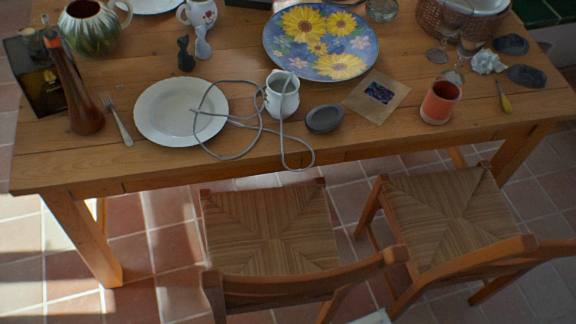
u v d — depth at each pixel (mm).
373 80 1403
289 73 1239
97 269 1596
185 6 1391
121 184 1249
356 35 1475
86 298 1720
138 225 1906
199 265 1828
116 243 1854
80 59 1359
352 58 1418
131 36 1433
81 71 1332
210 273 827
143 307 1717
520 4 2281
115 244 1851
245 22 1514
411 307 1799
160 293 1752
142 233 1888
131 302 1725
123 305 1716
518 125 1372
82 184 1135
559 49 2525
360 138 1270
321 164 1389
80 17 1385
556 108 1397
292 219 1477
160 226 1913
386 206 1580
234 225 1442
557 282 1906
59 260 1795
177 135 1220
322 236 1441
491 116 1356
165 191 2009
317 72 1363
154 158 1178
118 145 1193
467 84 1427
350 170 2150
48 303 1700
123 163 1162
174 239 1883
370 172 2153
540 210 2105
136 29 1453
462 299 1832
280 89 1301
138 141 1205
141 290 1753
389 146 1392
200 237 1899
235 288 898
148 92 1272
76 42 1278
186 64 1338
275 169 1355
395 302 1614
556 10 2275
